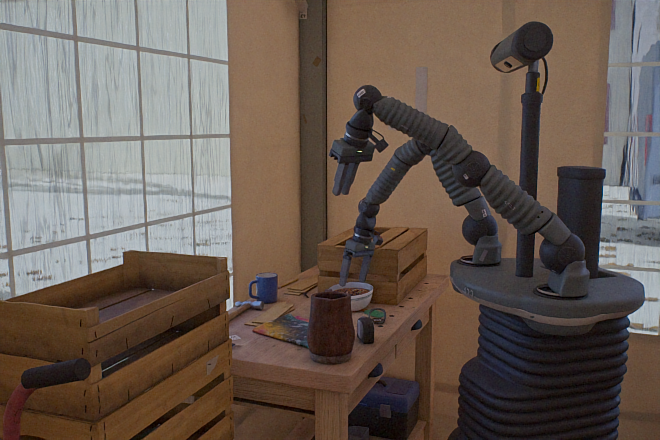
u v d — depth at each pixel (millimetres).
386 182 2077
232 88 2405
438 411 2945
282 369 1712
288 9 2804
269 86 2686
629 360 2608
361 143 1644
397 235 2551
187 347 1457
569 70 2545
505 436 1770
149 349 1547
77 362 936
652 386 2590
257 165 2632
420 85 2768
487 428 1790
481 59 2661
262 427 2803
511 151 2668
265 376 1735
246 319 2118
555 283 1640
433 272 2863
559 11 2530
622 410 2642
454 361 2883
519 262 1829
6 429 1004
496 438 1772
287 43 2813
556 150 2602
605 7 2469
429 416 2745
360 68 2863
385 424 2584
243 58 2477
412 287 2489
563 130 2582
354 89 2886
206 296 1515
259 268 2698
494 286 1738
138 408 1290
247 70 2511
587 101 2536
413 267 2498
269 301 2301
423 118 1592
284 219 2883
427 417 2749
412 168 2836
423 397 2744
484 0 2625
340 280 2172
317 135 2921
